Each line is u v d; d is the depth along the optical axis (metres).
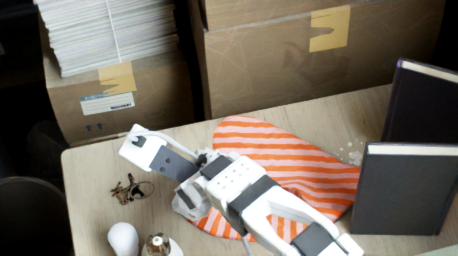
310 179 1.128
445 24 1.275
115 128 1.467
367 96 1.191
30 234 1.911
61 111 1.396
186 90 1.418
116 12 1.265
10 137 2.092
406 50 1.222
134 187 1.116
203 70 1.247
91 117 1.424
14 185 1.748
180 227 1.106
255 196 0.853
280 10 1.097
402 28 1.177
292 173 1.135
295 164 1.141
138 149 0.934
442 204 1.009
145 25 1.306
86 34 1.285
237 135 1.163
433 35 1.207
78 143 1.491
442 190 0.979
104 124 1.449
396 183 0.970
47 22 1.240
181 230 1.104
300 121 1.176
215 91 1.226
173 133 1.174
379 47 1.202
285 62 1.191
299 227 1.095
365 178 0.964
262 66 1.191
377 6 1.130
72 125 1.435
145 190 1.134
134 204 1.125
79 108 1.396
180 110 1.462
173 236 1.101
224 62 1.172
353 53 1.201
